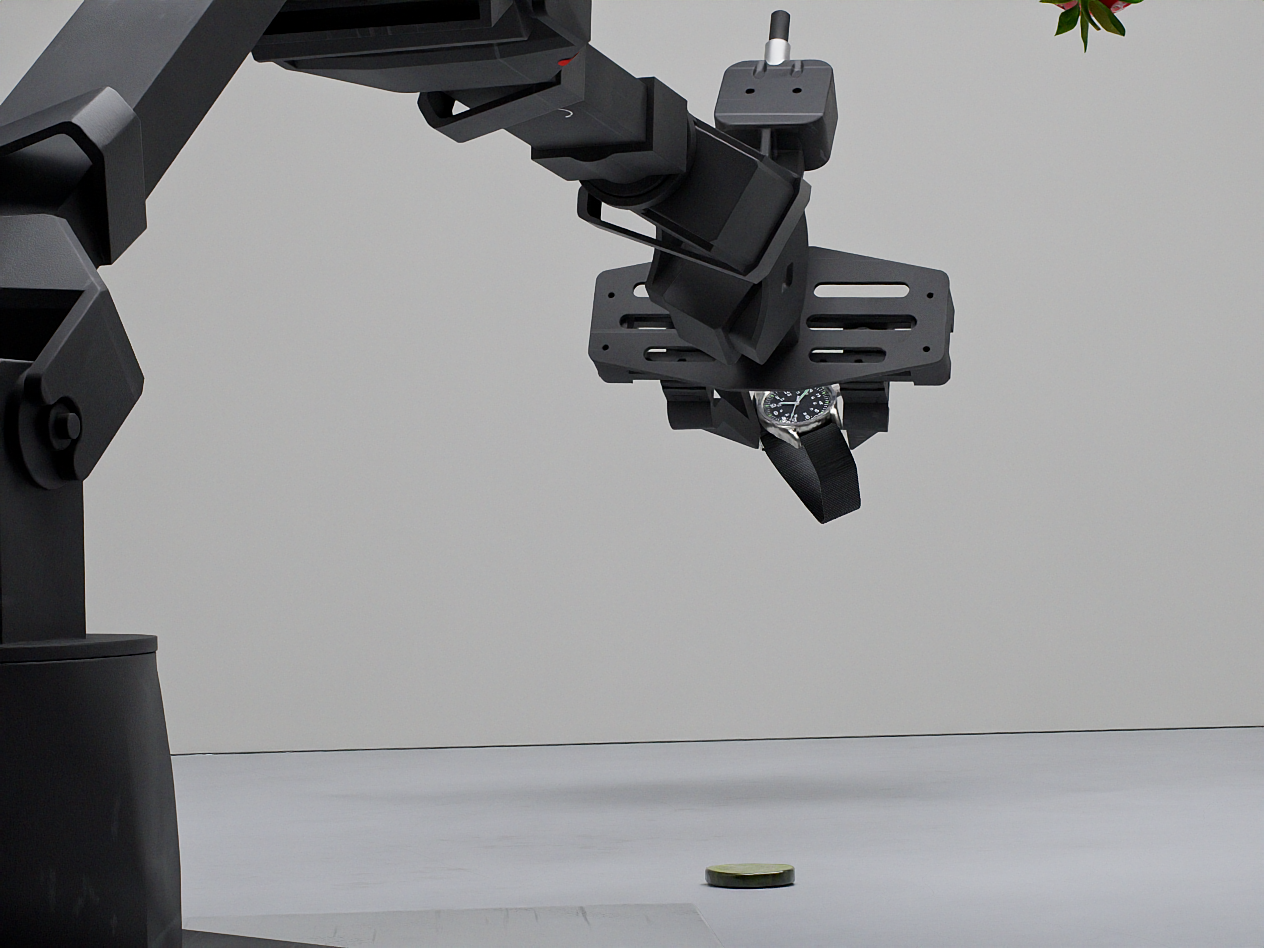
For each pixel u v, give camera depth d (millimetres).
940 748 1653
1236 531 1775
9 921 610
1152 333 1775
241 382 1746
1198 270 1777
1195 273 1777
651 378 1310
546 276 1757
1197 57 1781
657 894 992
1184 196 1778
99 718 630
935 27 1773
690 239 1100
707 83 1765
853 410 1308
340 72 961
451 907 969
